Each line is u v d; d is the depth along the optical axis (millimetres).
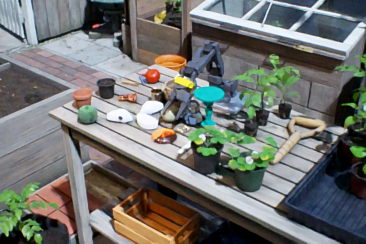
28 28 4583
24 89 2572
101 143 1648
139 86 1949
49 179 2547
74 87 2521
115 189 2570
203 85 1958
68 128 1737
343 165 1446
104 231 1961
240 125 1665
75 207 1950
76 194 1898
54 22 4746
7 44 4688
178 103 1726
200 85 1958
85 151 2702
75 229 2208
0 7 4916
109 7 4661
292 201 1230
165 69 2106
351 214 1240
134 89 1924
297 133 1555
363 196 1288
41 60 4311
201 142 1331
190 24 3710
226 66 3380
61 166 2587
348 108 3150
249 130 1565
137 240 1859
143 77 2029
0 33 4989
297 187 1254
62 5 4755
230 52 3308
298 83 3043
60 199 2403
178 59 3747
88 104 1746
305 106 3078
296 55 2969
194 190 1365
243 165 1251
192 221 1827
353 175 1283
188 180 1381
